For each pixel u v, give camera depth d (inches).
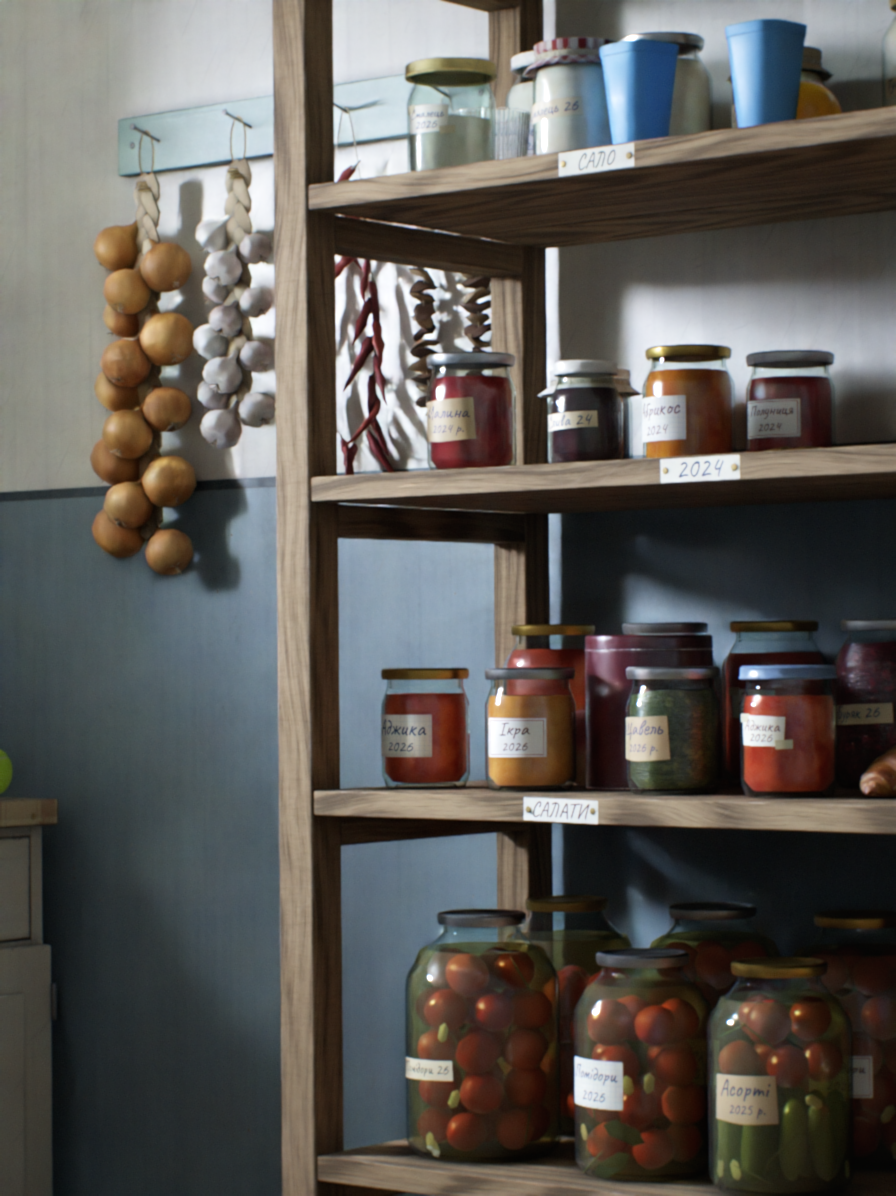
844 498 121.57
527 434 131.54
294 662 120.77
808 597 125.98
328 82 121.72
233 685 145.62
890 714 116.24
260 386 144.70
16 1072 147.83
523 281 131.54
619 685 117.03
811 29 126.10
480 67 119.89
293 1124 120.62
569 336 133.58
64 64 152.95
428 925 138.19
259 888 144.50
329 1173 119.53
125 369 144.68
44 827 153.42
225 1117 145.73
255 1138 144.54
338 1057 121.11
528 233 127.90
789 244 126.68
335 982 121.05
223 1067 145.83
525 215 122.81
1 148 155.70
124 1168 149.82
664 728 112.80
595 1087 113.68
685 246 129.87
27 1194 148.47
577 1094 114.76
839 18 125.28
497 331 132.30
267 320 144.46
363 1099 140.47
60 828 152.72
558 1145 121.88
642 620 131.09
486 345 135.37
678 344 122.59
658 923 130.46
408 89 138.26
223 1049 145.84
